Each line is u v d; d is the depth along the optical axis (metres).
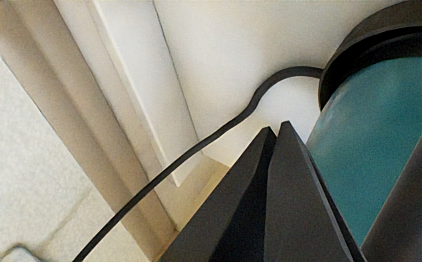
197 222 0.075
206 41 0.385
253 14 0.328
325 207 0.064
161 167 0.534
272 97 0.390
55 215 0.418
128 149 0.456
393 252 0.115
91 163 0.419
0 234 0.373
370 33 0.250
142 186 0.503
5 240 0.380
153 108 0.443
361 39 0.256
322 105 0.320
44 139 0.372
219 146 0.523
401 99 0.217
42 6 0.314
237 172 0.083
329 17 0.289
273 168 0.079
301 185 0.071
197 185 0.627
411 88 0.218
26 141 0.358
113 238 0.510
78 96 0.373
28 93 0.338
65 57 0.347
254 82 0.389
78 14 0.351
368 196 0.196
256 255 0.077
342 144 0.223
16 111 0.340
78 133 0.390
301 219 0.064
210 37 0.378
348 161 0.213
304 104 0.372
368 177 0.201
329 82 0.302
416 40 0.237
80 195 0.436
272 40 0.337
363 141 0.215
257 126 0.441
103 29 0.359
